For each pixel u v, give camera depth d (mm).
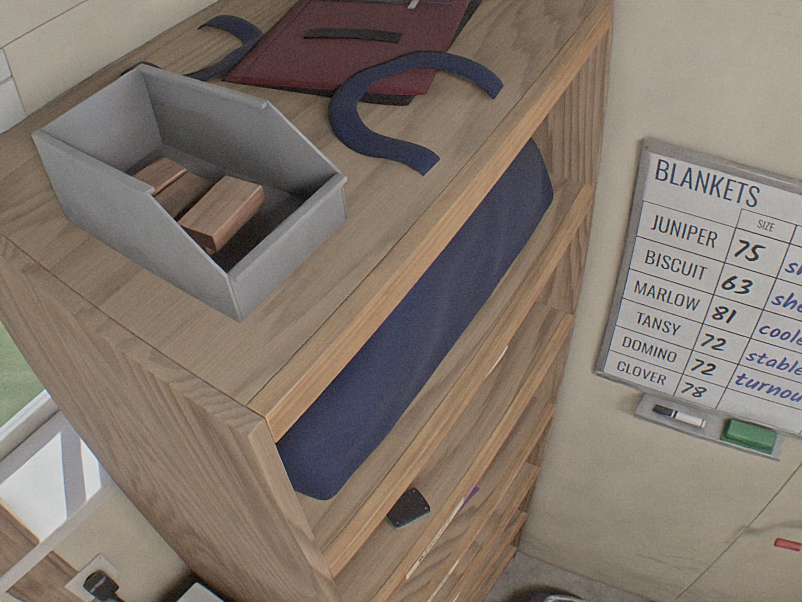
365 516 652
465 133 677
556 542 1836
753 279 972
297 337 484
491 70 776
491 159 637
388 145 662
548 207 1035
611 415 1371
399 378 687
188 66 872
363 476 698
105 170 511
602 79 968
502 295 907
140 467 774
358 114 702
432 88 756
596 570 1803
